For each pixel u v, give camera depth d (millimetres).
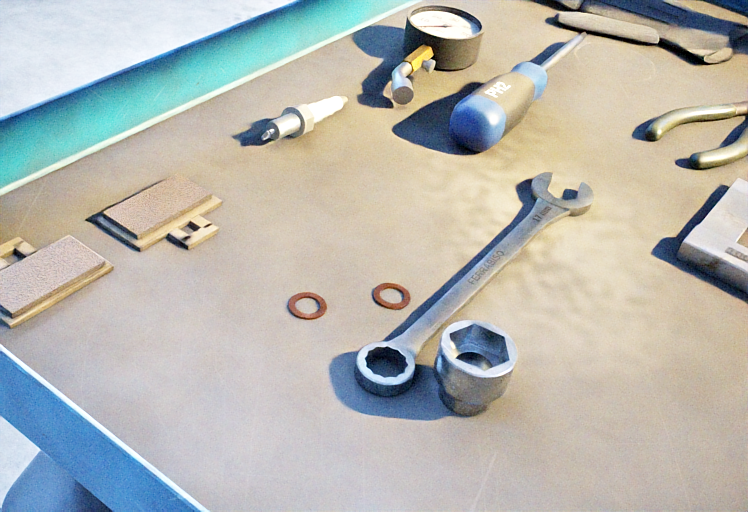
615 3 752
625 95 645
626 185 552
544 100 623
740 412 414
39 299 404
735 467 388
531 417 395
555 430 391
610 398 410
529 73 597
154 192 474
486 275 456
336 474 358
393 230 486
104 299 417
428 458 370
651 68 685
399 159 541
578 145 582
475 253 480
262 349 406
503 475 369
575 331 443
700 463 387
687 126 621
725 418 410
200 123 543
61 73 1476
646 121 619
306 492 350
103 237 451
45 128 473
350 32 665
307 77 604
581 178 552
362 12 669
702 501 372
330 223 484
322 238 473
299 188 505
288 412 379
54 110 472
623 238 509
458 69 639
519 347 429
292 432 372
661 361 434
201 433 365
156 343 400
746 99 665
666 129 600
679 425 403
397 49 654
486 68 649
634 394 414
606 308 459
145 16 1672
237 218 477
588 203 519
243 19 1715
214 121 547
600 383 417
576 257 489
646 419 403
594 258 491
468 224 500
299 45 624
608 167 566
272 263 452
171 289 428
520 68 601
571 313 453
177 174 489
